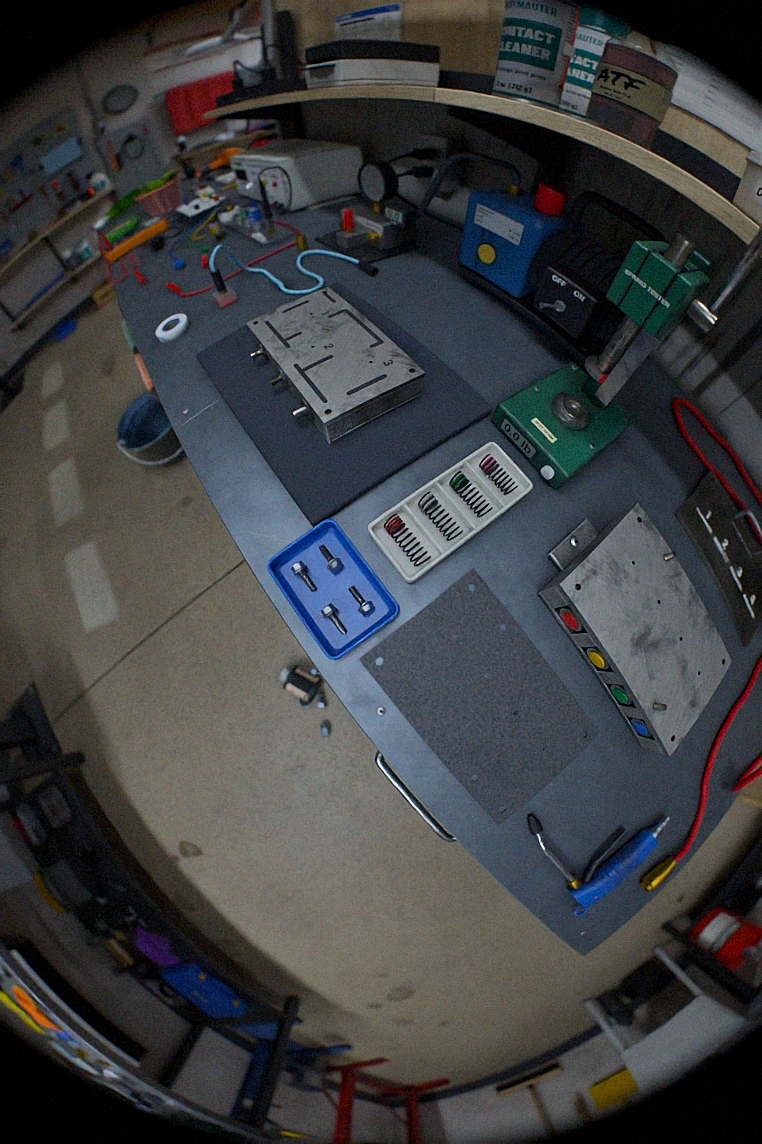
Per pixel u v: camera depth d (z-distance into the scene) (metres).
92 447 1.372
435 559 0.284
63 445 1.389
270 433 0.319
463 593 0.291
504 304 0.385
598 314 0.271
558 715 0.266
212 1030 0.514
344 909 0.908
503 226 0.271
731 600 0.280
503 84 0.085
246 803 1.018
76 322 1.711
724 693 0.262
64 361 1.585
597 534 0.297
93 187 0.819
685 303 0.128
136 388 1.454
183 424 0.337
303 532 0.305
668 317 0.138
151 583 1.206
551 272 0.258
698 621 0.238
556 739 0.260
